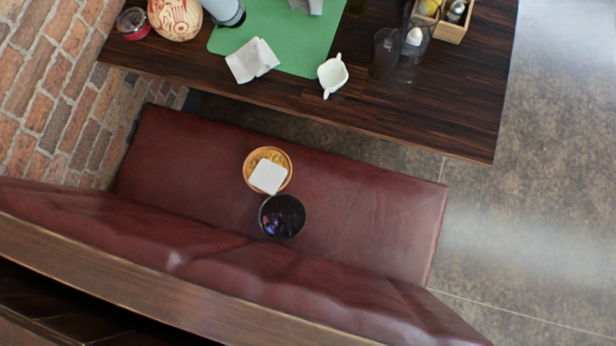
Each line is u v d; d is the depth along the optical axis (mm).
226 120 1804
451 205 1697
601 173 1713
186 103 1680
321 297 617
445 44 1027
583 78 1819
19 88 815
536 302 1599
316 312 605
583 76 1821
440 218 1232
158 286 575
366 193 1254
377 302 685
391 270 1196
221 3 929
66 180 1072
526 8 1909
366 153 1756
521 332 1574
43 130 930
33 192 723
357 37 1036
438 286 1624
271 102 1001
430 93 997
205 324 562
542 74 1825
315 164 1276
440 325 652
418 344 592
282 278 664
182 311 566
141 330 769
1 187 693
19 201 657
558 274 1621
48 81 898
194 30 996
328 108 994
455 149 963
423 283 1189
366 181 1263
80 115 1055
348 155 1756
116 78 1167
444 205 1244
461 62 1015
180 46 1043
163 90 1469
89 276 579
